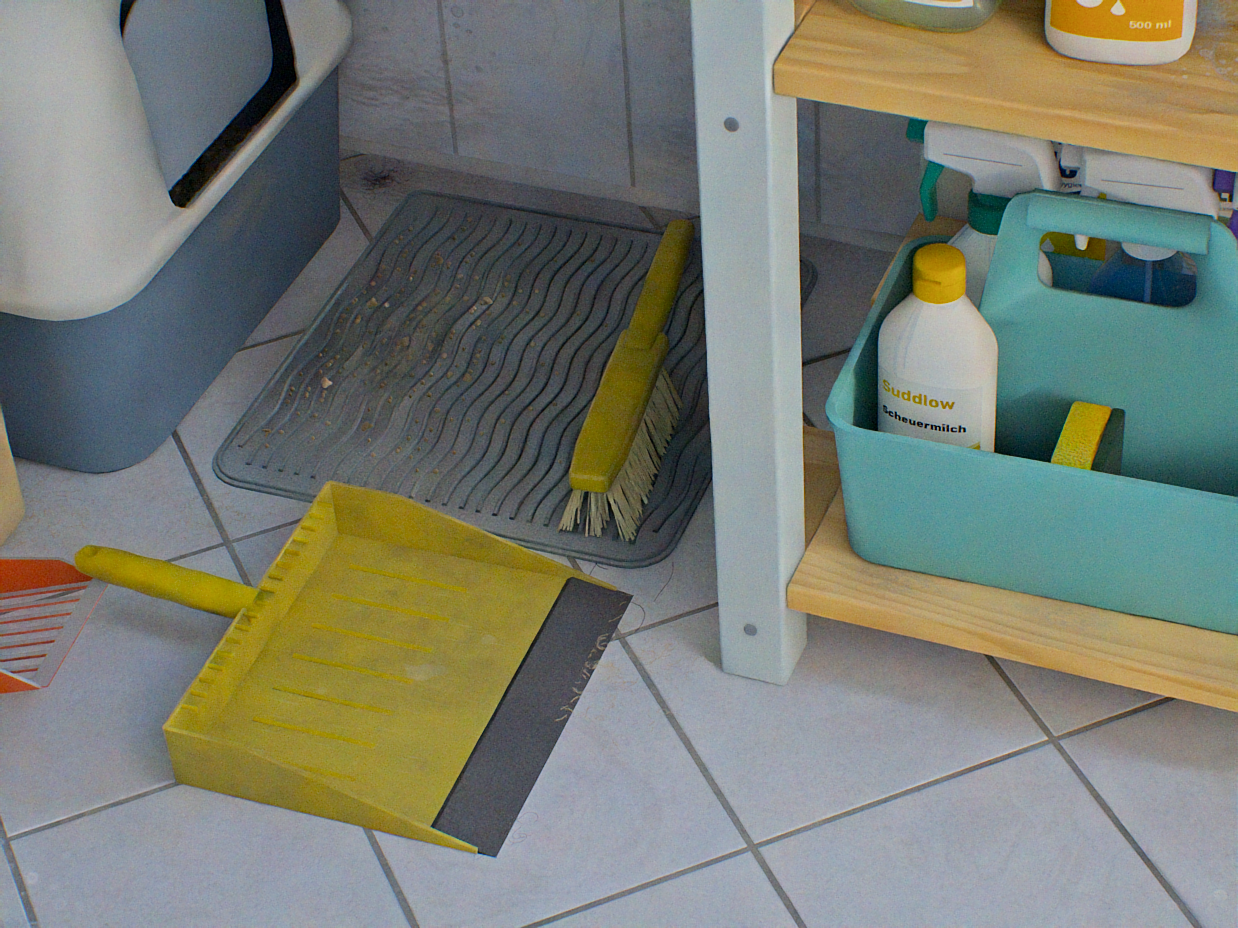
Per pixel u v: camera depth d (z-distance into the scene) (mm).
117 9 1855
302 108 2093
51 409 1966
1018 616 1725
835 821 1721
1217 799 1717
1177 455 1743
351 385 2067
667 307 2004
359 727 1799
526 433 2011
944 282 1647
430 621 1870
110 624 1891
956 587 1747
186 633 1880
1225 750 1748
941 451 1670
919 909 1664
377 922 1680
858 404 1754
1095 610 1725
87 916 1696
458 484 1976
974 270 1750
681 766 1763
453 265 2173
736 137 1549
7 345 1935
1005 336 1731
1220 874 1672
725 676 1821
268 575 1847
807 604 1759
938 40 1522
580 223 2206
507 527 1938
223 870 1718
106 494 1994
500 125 2241
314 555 1913
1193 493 1627
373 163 2291
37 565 1877
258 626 1847
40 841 1745
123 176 1873
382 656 1847
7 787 1781
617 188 2234
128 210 1883
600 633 1855
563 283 2143
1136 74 1487
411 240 2200
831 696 1802
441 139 2274
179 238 1938
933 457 1681
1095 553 1690
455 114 2252
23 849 1741
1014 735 1767
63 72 1819
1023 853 1693
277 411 2049
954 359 1672
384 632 1865
